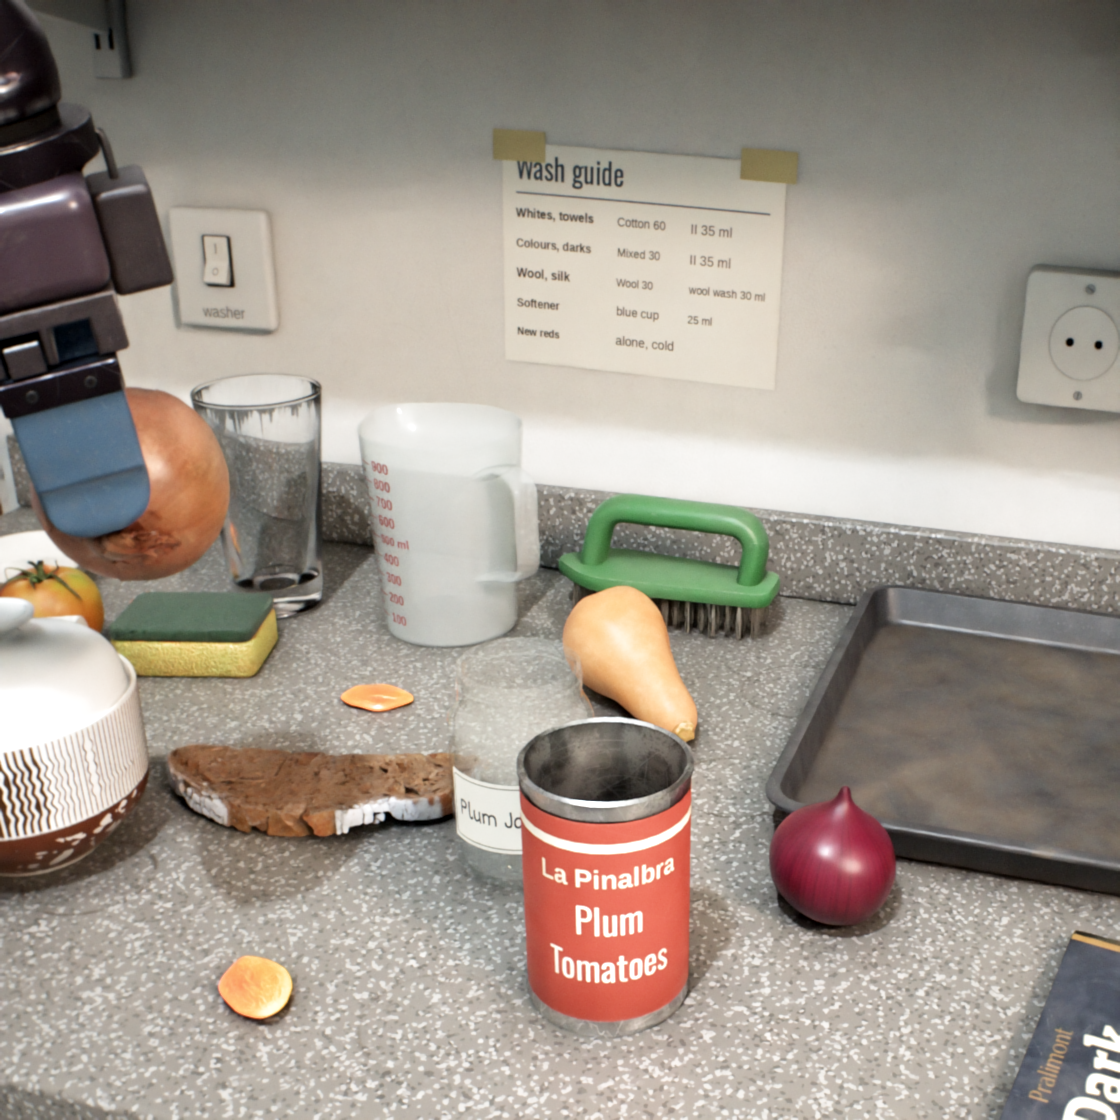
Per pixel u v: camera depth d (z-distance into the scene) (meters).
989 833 0.755
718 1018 0.613
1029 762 0.828
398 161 0.992
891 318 0.961
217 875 0.694
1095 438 0.962
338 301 1.048
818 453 1.013
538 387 1.040
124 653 0.880
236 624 0.886
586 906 0.570
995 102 0.888
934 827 0.710
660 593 0.962
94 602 0.897
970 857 0.717
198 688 0.878
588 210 0.975
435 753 0.777
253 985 0.605
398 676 0.903
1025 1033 0.611
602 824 0.553
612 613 0.849
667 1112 0.559
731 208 0.952
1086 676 0.938
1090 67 0.866
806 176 0.934
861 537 1.013
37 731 0.638
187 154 1.026
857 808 0.665
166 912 0.664
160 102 1.013
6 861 0.654
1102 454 0.966
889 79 0.896
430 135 0.979
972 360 0.960
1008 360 0.954
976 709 0.888
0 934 0.642
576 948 0.580
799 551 1.028
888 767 0.816
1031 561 0.991
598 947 0.578
